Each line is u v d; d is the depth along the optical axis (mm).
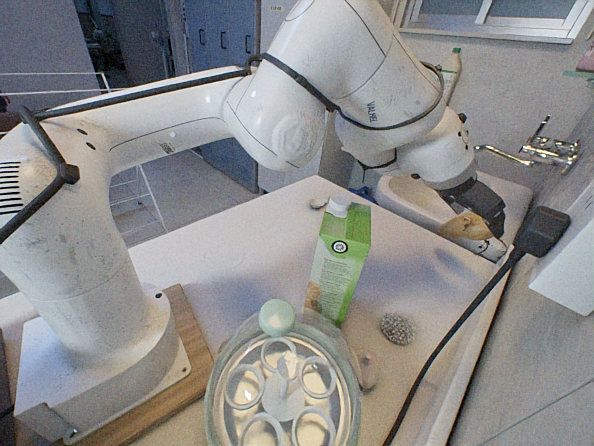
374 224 658
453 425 286
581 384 146
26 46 2158
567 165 563
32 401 228
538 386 182
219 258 513
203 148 2653
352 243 288
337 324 375
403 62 224
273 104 200
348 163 1887
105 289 224
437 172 355
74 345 242
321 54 190
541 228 199
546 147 608
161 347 290
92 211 193
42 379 242
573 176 498
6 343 349
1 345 325
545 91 1120
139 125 273
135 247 517
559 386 161
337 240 290
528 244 206
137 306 269
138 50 4314
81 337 235
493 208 371
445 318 445
